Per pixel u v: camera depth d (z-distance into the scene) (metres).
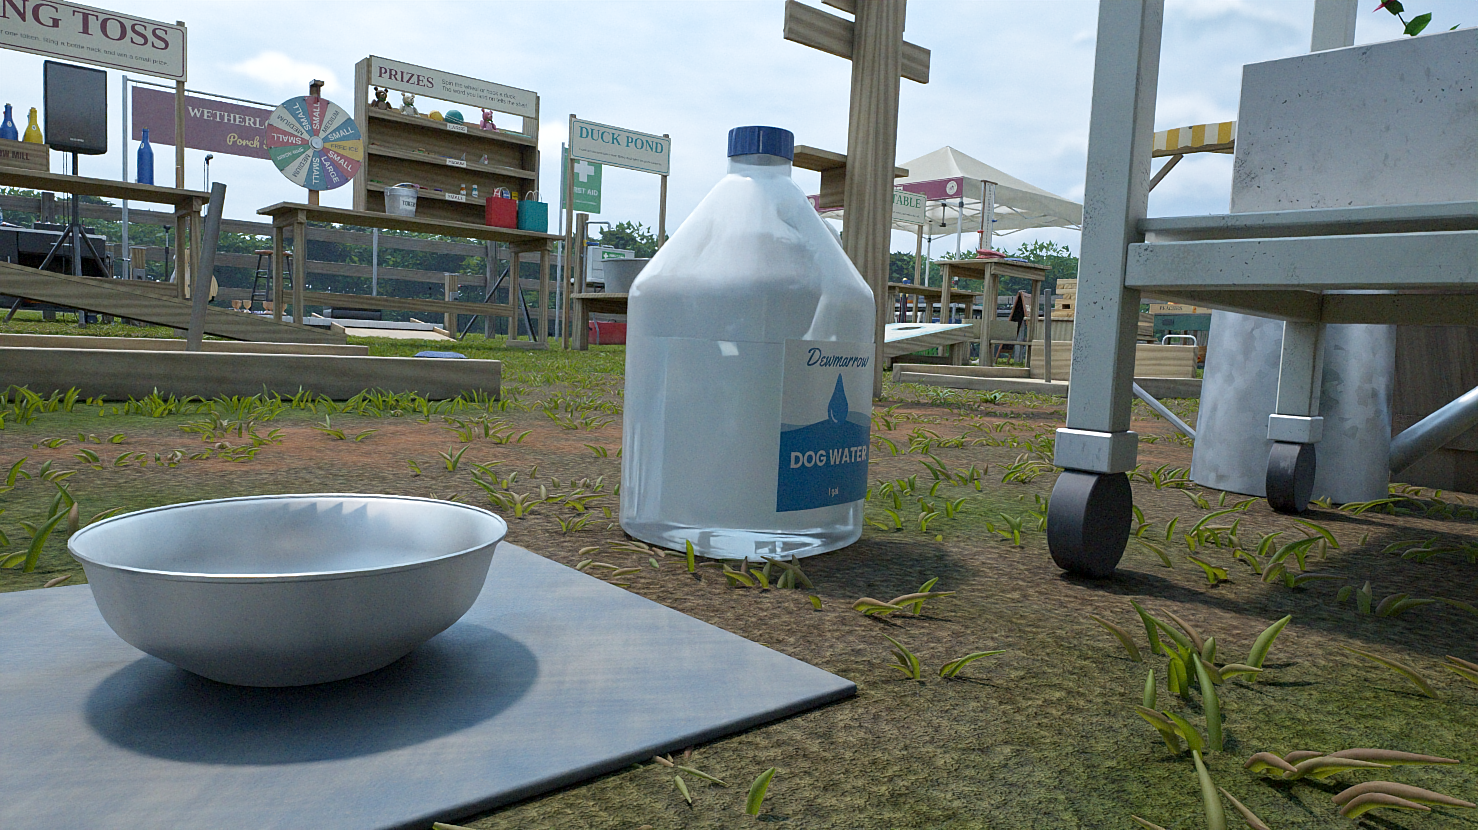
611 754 0.293
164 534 0.382
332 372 1.584
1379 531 0.802
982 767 0.308
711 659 0.384
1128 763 0.316
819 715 0.344
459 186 6.300
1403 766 0.325
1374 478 0.955
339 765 0.276
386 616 0.318
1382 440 0.959
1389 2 1.158
